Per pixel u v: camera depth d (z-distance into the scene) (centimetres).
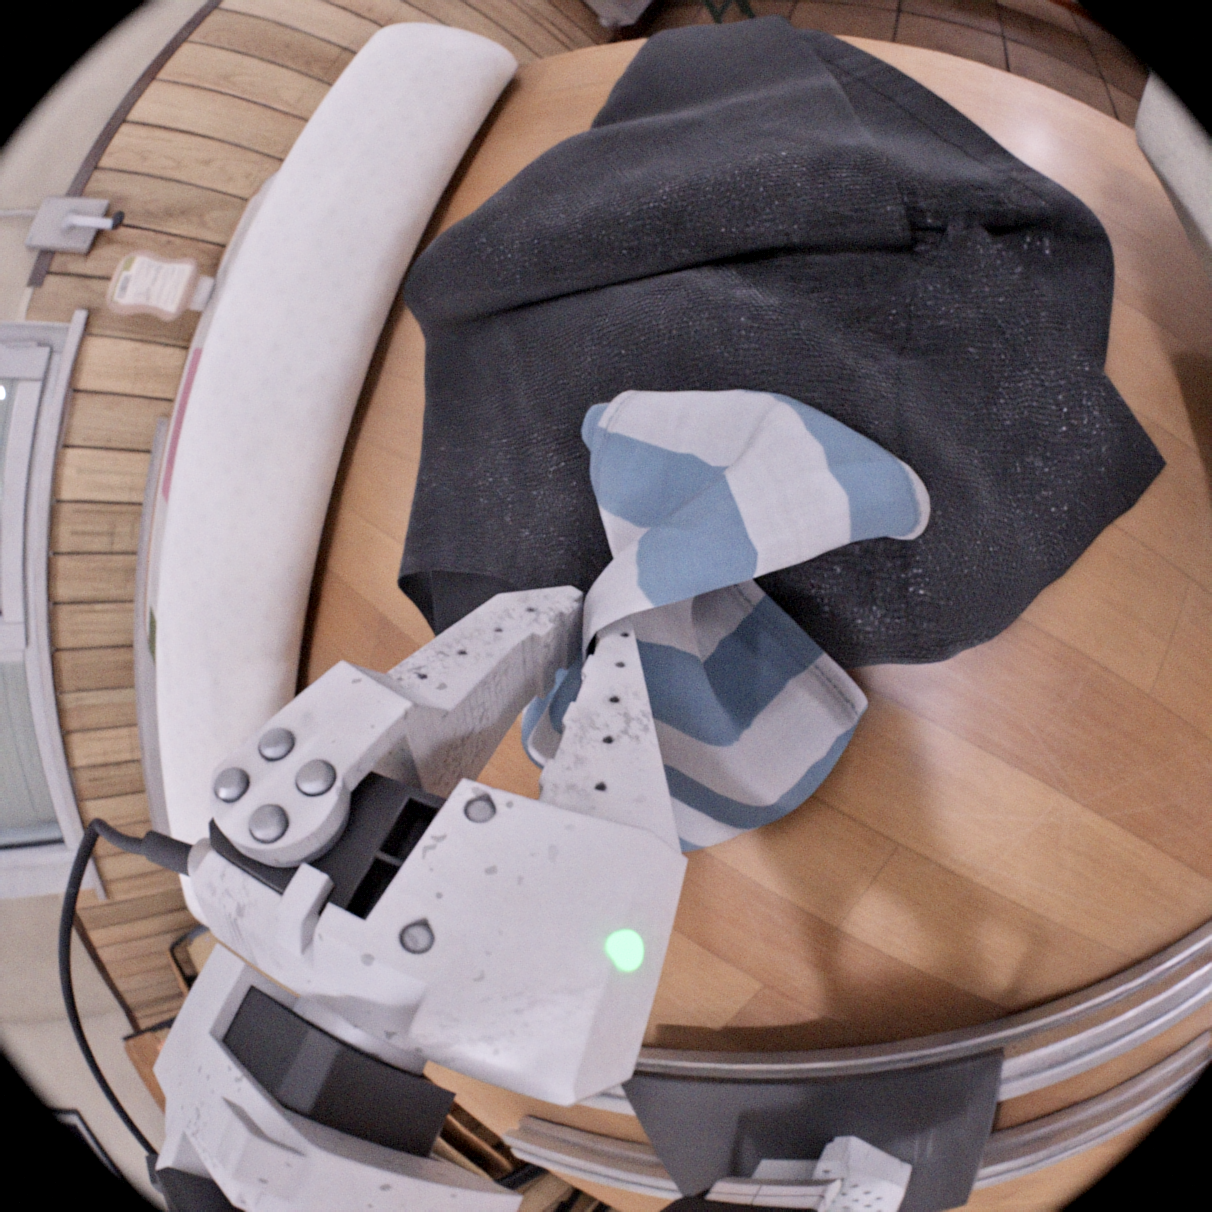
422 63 18.8
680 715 13.4
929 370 14.2
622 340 17.5
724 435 14.8
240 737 30.0
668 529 12.2
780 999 17.3
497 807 7.0
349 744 7.2
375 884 6.6
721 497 12.0
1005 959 12.7
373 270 24.5
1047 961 11.7
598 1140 21.6
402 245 25.1
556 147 17.4
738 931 18.4
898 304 14.3
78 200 30.8
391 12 52.0
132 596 77.8
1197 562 9.6
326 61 52.6
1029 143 10.4
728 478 12.3
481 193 24.9
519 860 6.4
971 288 12.4
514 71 22.8
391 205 23.0
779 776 15.3
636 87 17.9
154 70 24.5
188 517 24.8
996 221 11.1
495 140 24.6
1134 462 10.7
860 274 14.9
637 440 16.0
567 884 6.2
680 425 15.4
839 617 14.5
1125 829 10.8
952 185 11.2
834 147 11.9
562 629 12.4
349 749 7.1
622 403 16.6
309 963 5.1
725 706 16.0
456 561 23.1
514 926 5.6
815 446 12.0
